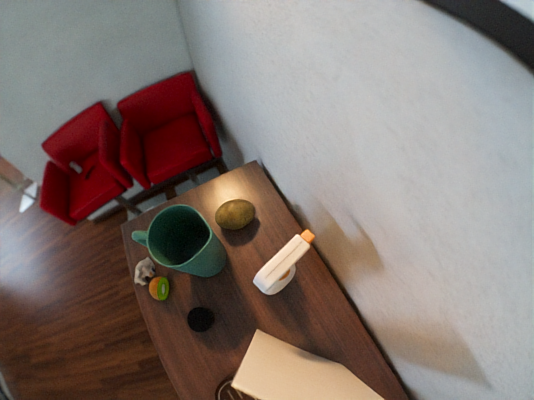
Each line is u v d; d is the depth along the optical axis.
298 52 0.211
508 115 0.059
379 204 0.212
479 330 0.106
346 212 0.288
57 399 0.576
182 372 0.318
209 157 0.987
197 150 0.939
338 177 0.269
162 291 0.383
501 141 0.069
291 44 0.213
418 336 0.209
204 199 0.530
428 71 0.096
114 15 0.525
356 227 0.279
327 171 0.289
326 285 0.418
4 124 0.461
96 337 0.973
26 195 1.550
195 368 0.326
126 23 0.589
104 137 0.725
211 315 0.376
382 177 0.191
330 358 0.336
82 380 0.758
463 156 0.100
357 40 0.133
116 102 0.872
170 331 0.365
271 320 0.384
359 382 0.220
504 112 0.060
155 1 0.579
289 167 0.417
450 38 0.069
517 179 0.065
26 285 1.064
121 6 0.511
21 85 0.431
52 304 1.034
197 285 0.421
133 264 0.440
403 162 0.157
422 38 0.085
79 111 0.761
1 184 1.769
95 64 0.646
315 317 0.384
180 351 0.344
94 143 0.880
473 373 0.107
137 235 0.303
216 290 0.417
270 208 0.515
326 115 0.230
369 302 0.328
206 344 0.356
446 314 0.151
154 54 0.795
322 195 0.338
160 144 0.972
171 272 0.434
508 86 0.051
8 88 0.382
